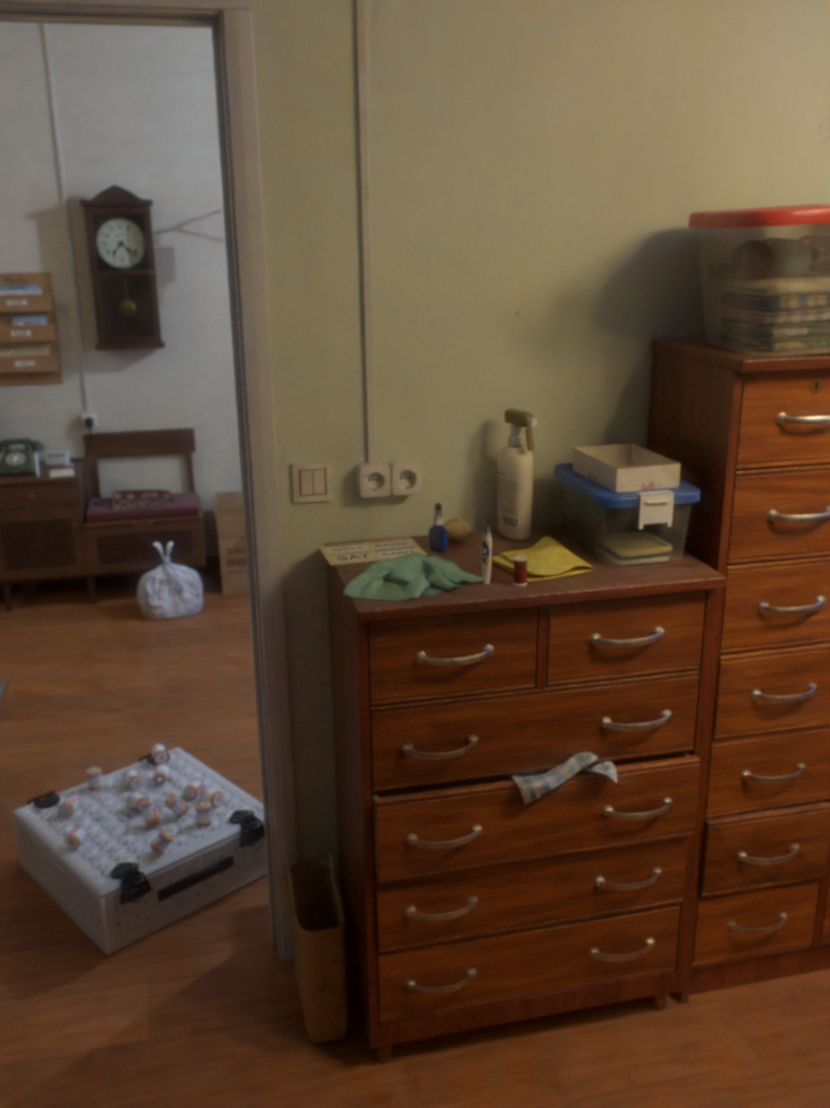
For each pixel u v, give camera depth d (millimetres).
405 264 2102
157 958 2557
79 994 2441
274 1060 2244
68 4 1823
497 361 2209
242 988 2454
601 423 2308
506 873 2111
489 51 2015
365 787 1982
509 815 2041
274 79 1943
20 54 4476
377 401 2175
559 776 2024
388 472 2187
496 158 2080
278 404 2130
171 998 2425
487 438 2257
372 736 1953
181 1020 2358
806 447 2018
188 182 4785
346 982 2277
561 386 2259
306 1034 2314
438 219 2090
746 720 2179
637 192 2167
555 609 1959
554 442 2296
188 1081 2191
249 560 2264
